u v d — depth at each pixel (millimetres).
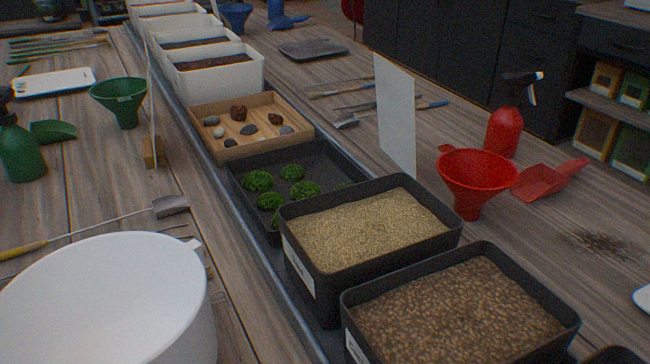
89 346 549
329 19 5467
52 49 1579
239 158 886
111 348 547
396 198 702
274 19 1797
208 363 481
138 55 1526
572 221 800
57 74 1318
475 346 482
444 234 595
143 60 1420
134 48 1587
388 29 3902
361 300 529
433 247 600
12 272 694
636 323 617
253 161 902
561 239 759
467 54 3163
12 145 853
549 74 2634
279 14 1877
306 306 635
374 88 1294
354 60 1489
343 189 679
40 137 999
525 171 877
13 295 467
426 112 1164
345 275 546
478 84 3143
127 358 535
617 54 2086
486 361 462
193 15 1506
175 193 866
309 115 1148
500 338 485
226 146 969
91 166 946
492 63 2987
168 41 1335
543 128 2763
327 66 1442
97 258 537
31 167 886
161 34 1349
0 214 812
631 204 841
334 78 1357
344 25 5251
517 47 2783
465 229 780
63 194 863
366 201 695
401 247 570
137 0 1727
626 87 2223
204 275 475
